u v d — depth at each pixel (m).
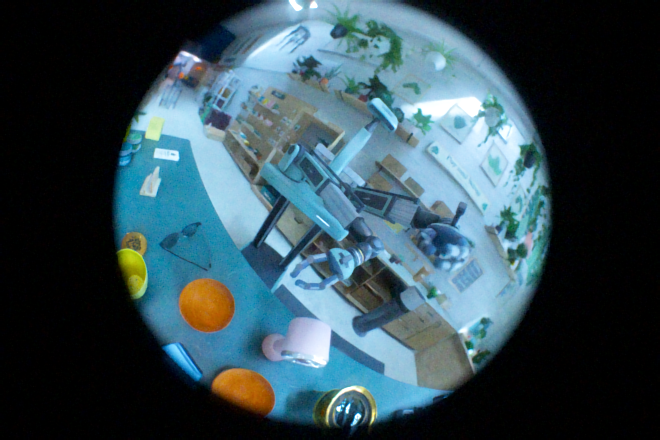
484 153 1.237
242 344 0.166
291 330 0.161
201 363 0.071
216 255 0.288
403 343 1.435
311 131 2.119
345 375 0.213
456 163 1.422
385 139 1.761
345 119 1.912
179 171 0.338
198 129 2.107
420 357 1.142
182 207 0.281
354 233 0.403
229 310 0.193
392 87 1.589
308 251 1.863
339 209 0.443
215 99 2.615
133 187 0.130
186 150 0.432
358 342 1.133
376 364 0.922
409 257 1.813
